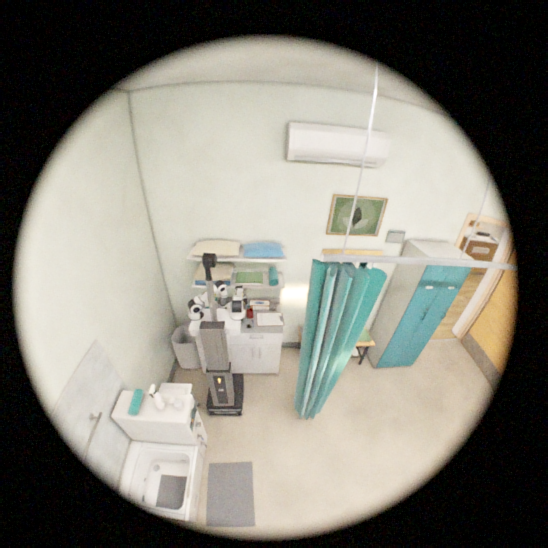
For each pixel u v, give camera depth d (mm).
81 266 1280
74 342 1212
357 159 1787
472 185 2023
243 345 2566
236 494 1823
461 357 3189
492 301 2847
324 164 1956
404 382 2862
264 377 2916
